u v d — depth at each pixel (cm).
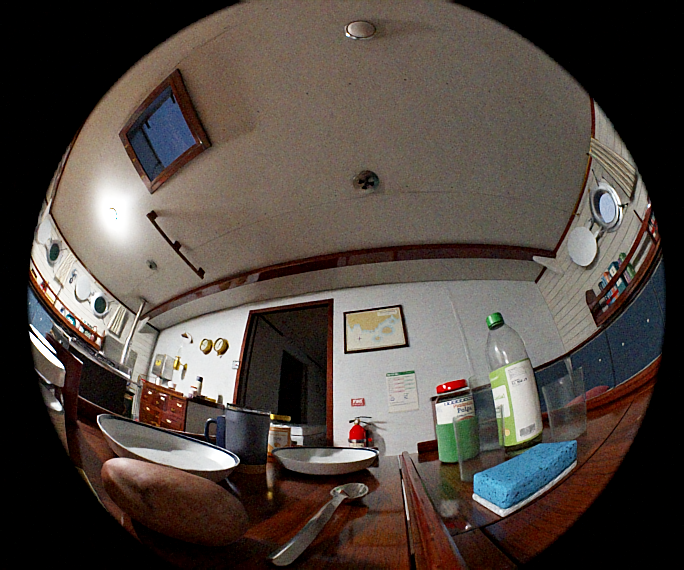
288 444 39.6
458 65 32.0
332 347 158.5
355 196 112.0
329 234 138.0
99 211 61.7
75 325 63.1
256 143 78.9
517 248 119.2
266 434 27.2
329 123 73.4
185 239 125.9
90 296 96.5
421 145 79.6
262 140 78.1
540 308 129.5
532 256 117.6
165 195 89.0
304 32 23.4
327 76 49.9
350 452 38.7
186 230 119.3
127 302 161.3
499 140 62.1
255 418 26.6
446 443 25.9
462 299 156.9
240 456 21.9
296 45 30.9
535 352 111.9
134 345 170.5
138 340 180.0
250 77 43.3
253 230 131.2
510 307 140.1
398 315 161.6
